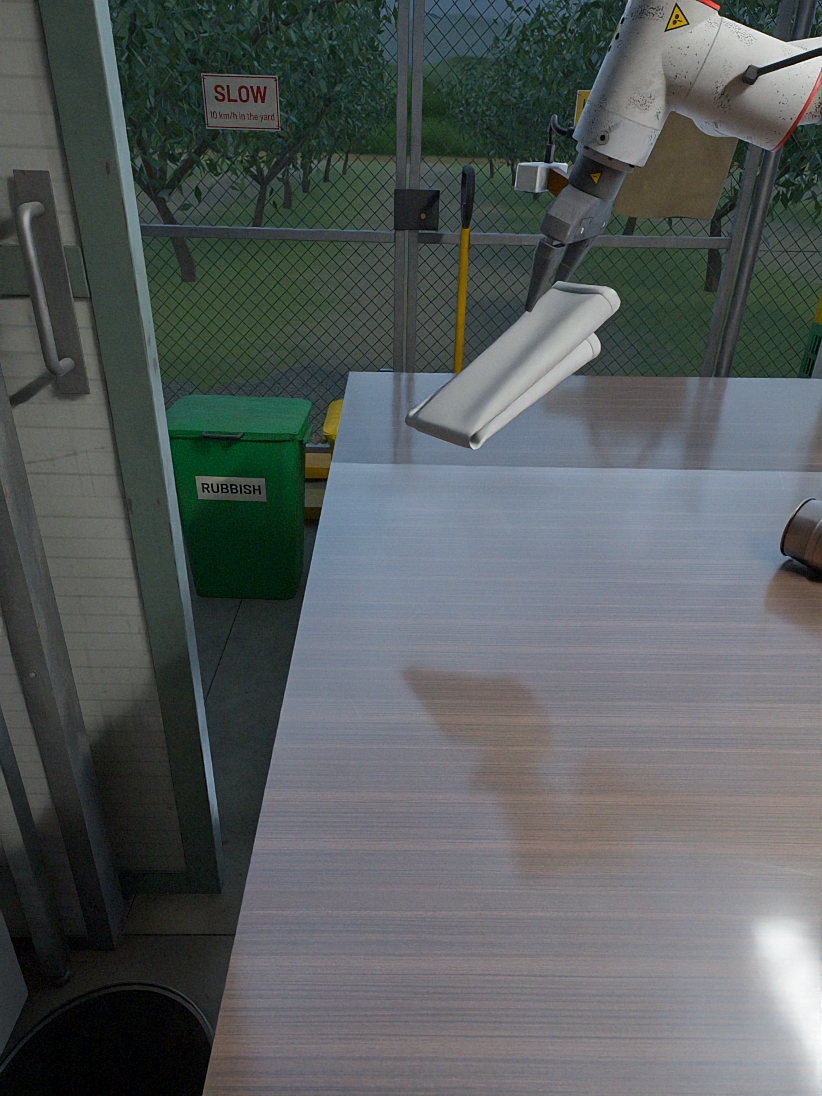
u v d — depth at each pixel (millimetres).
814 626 851
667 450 1319
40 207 895
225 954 1395
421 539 1012
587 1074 442
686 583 927
